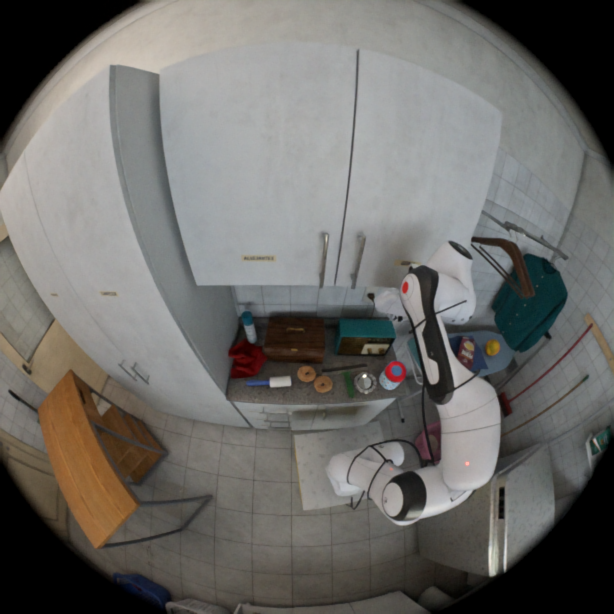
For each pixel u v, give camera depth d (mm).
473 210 429
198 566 456
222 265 575
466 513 442
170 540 587
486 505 359
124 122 189
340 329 1000
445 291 308
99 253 348
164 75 188
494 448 150
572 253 558
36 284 381
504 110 305
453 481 163
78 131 134
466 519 409
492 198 647
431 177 387
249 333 1087
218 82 238
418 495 184
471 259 324
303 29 253
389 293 506
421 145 335
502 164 508
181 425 1444
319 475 697
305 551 713
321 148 366
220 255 552
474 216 441
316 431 1522
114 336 597
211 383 807
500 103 289
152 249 401
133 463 895
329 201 454
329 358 1091
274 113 307
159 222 414
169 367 729
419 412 1586
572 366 522
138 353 670
